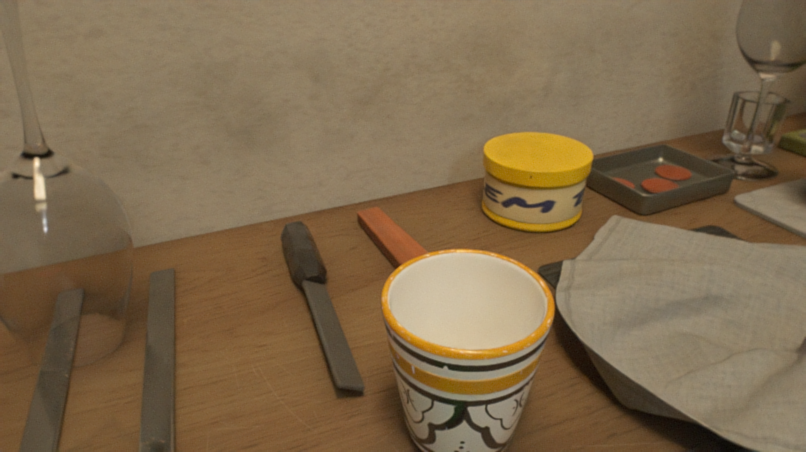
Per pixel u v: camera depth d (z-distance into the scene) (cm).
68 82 38.9
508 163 44.8
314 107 46.9
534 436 28.1
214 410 30.0
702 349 30.9
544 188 44.3
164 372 32.1
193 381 32.0
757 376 28.3
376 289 39.7
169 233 47.0
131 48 39.5
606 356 32.6
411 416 25.5
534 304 25.4
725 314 34.5
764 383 27.7
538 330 22.0
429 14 47.2
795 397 26.0
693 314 34.9
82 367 33.2
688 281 34.9
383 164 52.3
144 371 32.3
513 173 44.3
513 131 56.6
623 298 34.3
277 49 43.5
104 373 32.7
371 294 39.2
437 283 27.9
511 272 26.6
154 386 31.2
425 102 51.0
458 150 54.9
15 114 38.5
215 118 44.1
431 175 55.1
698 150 62.2
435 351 21.3
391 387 31.3
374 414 29.6
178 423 29.3
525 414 29.4
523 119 56.4
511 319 27.3
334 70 46.1
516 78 53.7
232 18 41.2
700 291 34.8
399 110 50.3
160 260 43.8
